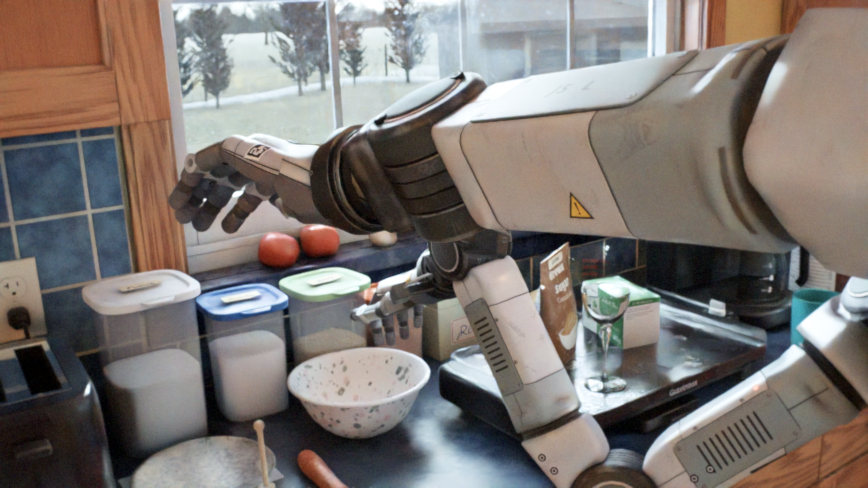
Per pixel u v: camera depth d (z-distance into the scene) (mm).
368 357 1261
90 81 871
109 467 908
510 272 906
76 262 1197
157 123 1215
